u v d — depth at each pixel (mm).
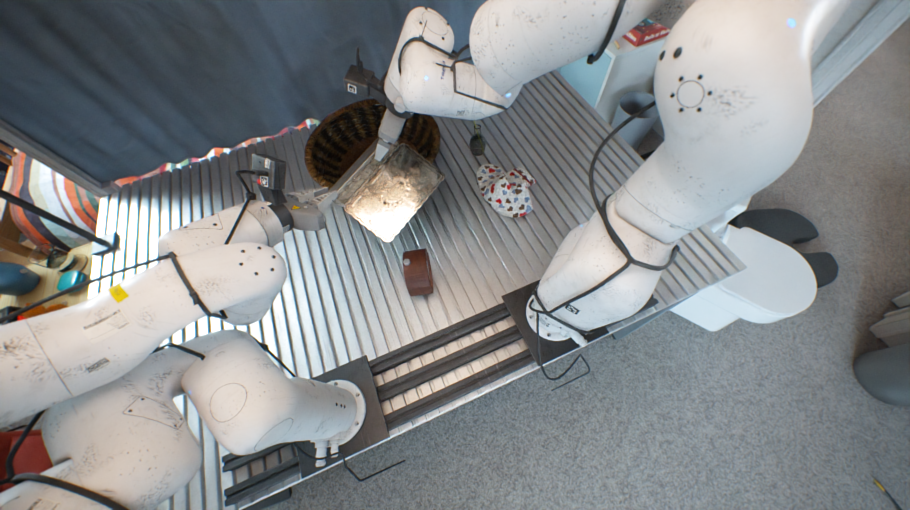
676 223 298
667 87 209
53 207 1195
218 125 1006
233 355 407
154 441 317
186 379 392
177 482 325
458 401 684
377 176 669
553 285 386
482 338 743
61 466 287
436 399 664
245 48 875
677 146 235
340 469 1267
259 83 966
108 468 291
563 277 358
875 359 1268
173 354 385
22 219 1178
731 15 174
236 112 1003
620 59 1636
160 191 1010
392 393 669
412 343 715
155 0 738
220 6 788
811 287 1126
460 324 729
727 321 1339
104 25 744
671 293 779
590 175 336
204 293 332
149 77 858
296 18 874
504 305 744
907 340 1310
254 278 369
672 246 338
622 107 1863
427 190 678
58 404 318
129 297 307
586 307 362
